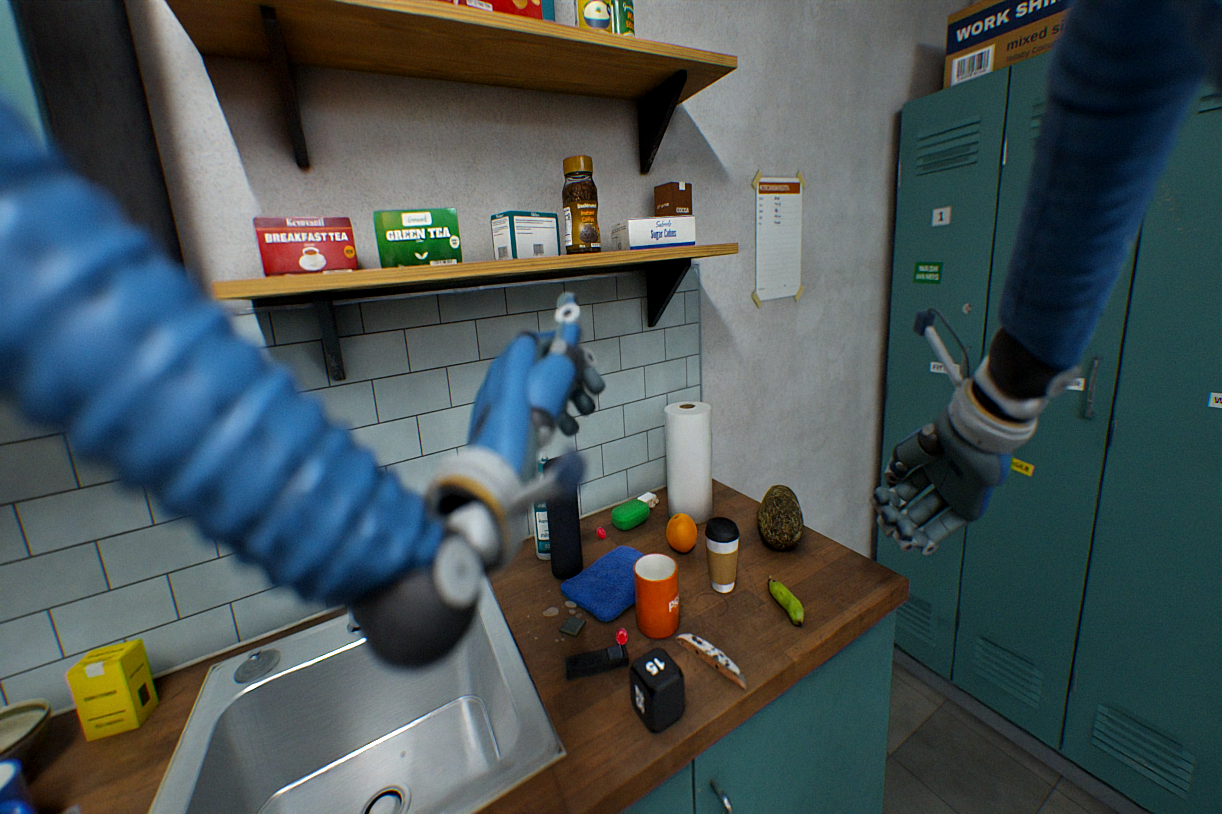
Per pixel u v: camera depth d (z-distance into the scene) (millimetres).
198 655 833
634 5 1086
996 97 1359
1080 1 308
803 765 801
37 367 180
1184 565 1160
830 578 881
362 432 916
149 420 199
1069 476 1333
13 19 433
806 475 1659
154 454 199
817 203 1491
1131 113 323
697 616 820
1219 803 1164
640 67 939
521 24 760
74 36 531
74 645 749
